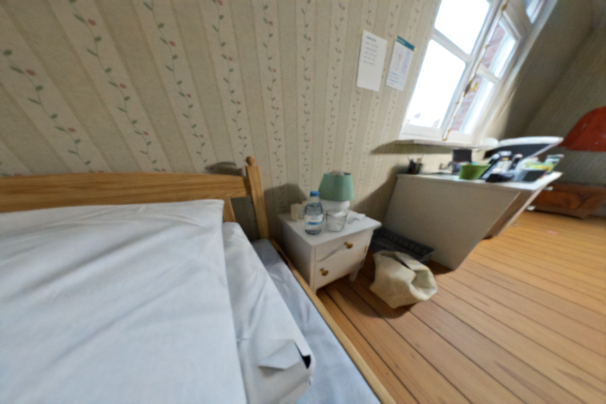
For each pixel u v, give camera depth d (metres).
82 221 0.224
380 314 0.715
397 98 0.801
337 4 0.500
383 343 0.606
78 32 0.316
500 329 0.656
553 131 1.998
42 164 0.369
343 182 0.625
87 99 0.358
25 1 0.280
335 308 0.741
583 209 1.727
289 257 0.812
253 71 0.476
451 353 0.576
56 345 0.092
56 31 0.305
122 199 0.430
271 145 0.604
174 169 0.494
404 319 0.694
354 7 0.527
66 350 0.091
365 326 0.665
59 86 0.333
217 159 0.538
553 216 1.856
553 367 0.540
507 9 0.962
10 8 0.276
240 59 0.450
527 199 1.121
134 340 0.105
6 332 0.092
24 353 0.086
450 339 0.620
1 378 0.077
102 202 0.414
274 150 0.619
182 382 0.097
